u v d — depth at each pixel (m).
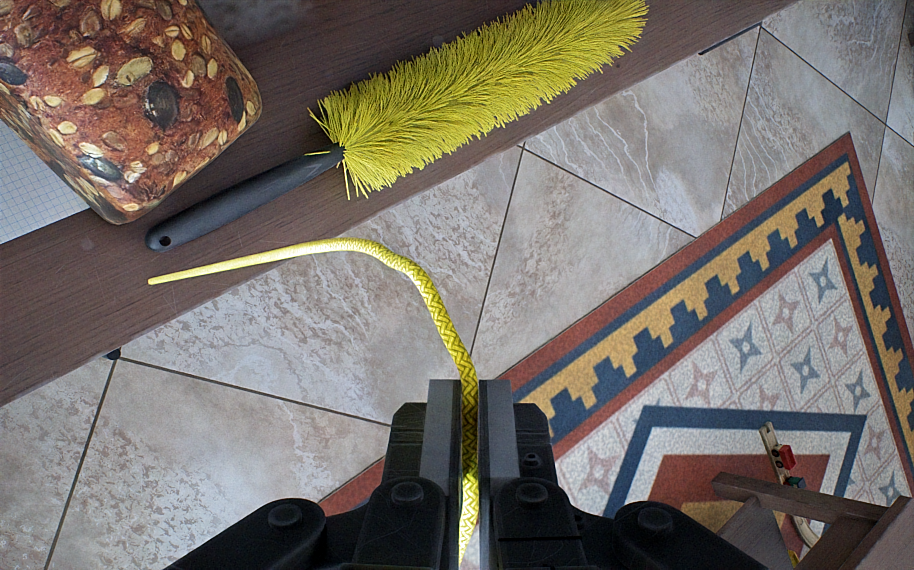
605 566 0.113
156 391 1.167
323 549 0.115
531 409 0.155
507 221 1.521
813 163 2.055
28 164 0.520
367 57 0.656
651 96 1.738
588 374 1.624
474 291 1.478
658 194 1.748
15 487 1.067
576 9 0.690
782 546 1.765
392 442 0.144
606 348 1.652
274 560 0.108
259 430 1.251
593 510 1.629
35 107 0.431
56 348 0.528
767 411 1.944
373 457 1.361
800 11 2.038
